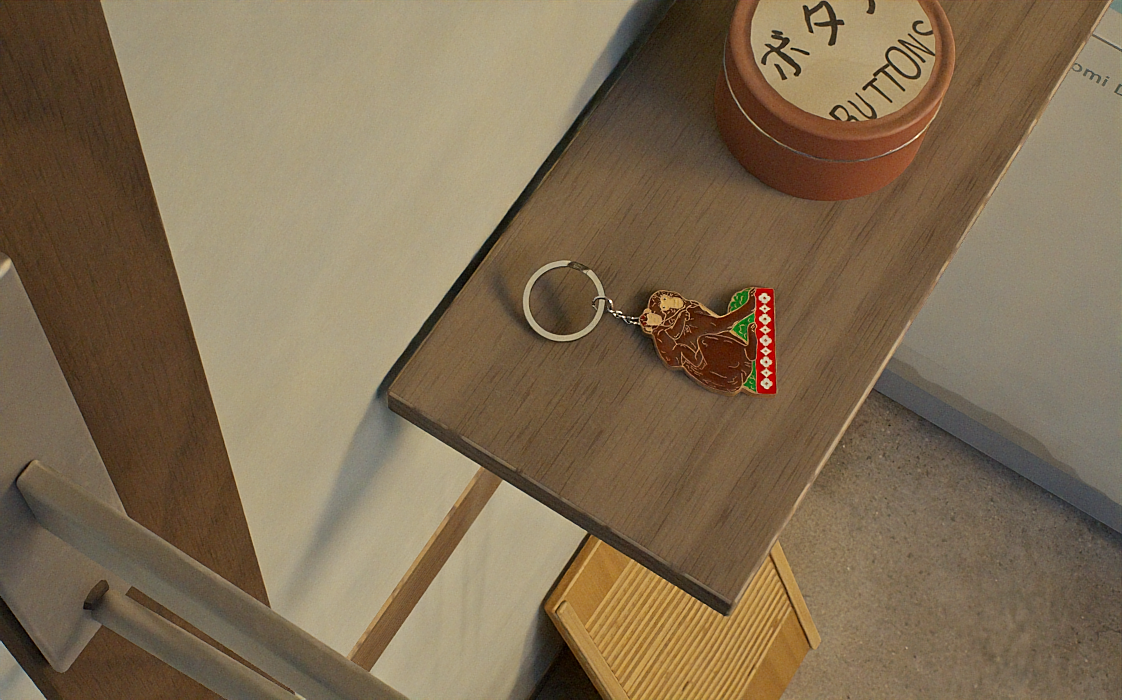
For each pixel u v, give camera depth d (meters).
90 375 0.463
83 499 0.438
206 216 0.483
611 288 0.740
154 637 0.524
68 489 0.439
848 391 0.729
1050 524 2.036
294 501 0.705
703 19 0.790
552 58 0.691
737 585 0.696
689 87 0.777
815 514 2.025
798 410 0.724
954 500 2.040
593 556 1.554
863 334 0.738
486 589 1.245
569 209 0.752
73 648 0.542
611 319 0.735
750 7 0.736
